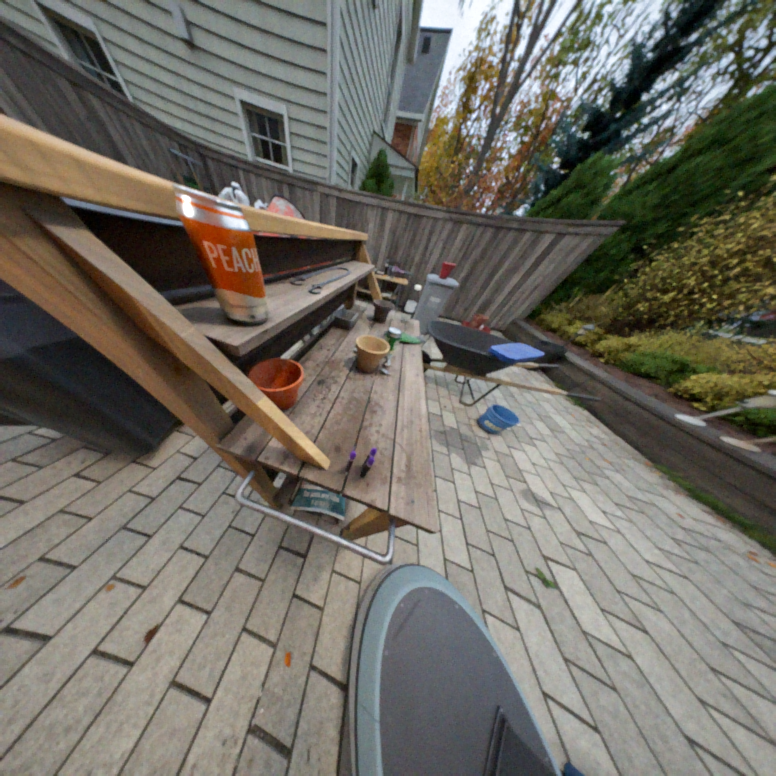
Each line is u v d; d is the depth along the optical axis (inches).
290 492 33.86
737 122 122.15
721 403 80.17
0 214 5.56
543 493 54.47
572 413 87.91
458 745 21.71
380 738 20.96
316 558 35.58
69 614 29.53
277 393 14.46
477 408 79.09
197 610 30.13
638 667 35.93
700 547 52.86
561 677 32.72
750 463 60.89
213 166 153.32
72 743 24.82
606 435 79.63
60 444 44.36
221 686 26.67
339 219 148.13
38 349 26.93
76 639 28.34
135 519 36.42
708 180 127.80
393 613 25.98
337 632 30.36
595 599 40.24
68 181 5.84
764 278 116.14
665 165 136.20
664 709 33.88
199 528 36.30
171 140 138.14
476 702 23.34
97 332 7.84
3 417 39.10
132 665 27.35
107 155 117.34
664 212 133.65
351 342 31.13
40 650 28.05
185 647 28.11
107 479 40.35
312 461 13.73
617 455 71.83
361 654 24.95
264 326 10.20
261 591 31.87
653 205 132.86
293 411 17.88
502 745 21.94
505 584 38.40
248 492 41.70
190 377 10.71
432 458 56.51
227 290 8.34
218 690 26.52
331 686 27.59
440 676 23.74
